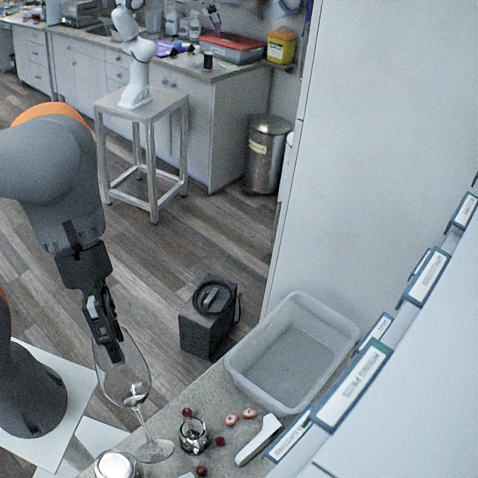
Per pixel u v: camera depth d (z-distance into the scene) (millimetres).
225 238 2652
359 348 539
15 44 4054
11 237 2515
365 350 299
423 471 208
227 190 3022
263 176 2881
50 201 452
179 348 2042
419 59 594
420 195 731
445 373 262
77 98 3642
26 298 2169
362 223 865
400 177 744
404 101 657
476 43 506
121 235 2606
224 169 2939
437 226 735
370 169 784
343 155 812
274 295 1214
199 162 2862
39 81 4005
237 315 2221
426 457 215
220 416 891
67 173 442
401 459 215
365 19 619
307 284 1089
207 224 2737
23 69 4190
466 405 242
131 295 2264
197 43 2861
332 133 803
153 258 2481
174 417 880
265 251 2592
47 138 423
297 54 2528
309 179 908
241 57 2490
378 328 565
